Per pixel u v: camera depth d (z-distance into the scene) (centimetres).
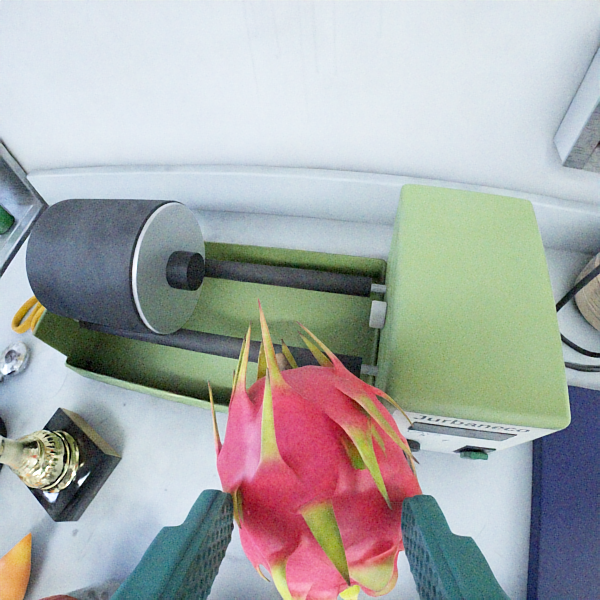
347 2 24.4
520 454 28.8
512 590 23.3
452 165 36.2
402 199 25.9
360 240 43.1
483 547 25.4
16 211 55.2
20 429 34.2
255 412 12.9
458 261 22.3
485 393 17.9
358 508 11.0
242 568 26.4
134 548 27.6
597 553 22.3
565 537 23.3
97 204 26.2
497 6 21.9
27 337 40.6
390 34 26.0
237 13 26.6
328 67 29.8
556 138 29.2
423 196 25.6
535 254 22.1
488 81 27.3
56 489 26.9
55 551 27.5
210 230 46.4
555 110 27.6
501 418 17.3
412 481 12.8
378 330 31.9
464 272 21.9
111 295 24.1
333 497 11.0
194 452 31.9
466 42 25.0
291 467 11.4
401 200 26.0
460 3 22.5
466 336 19.6
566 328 34.5
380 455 12.1
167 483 30.6
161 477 30.9
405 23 24.9
